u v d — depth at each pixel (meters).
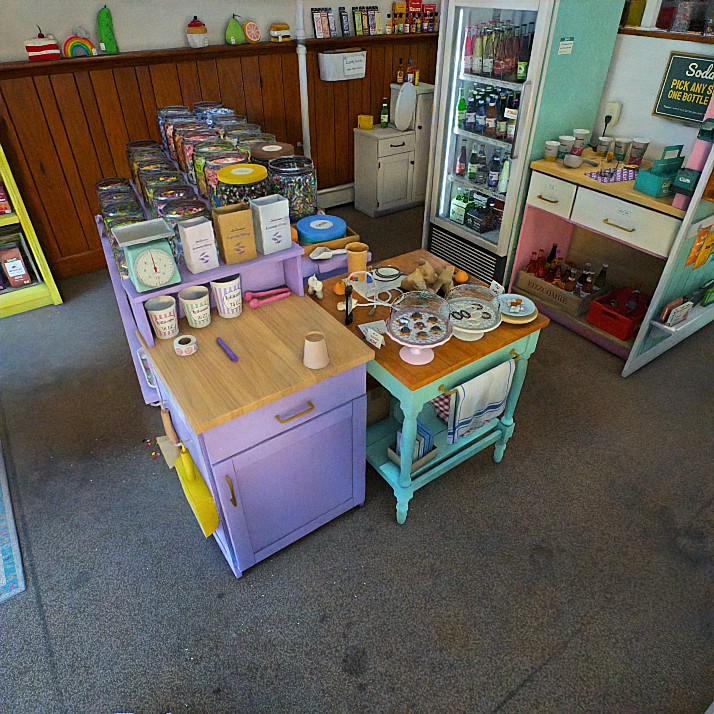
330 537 1.939
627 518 2.006
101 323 3.114
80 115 3.150
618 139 2.829
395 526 1.978
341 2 3.753
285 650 1.609
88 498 2.073
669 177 2.330
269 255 1.666
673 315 2.421
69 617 1.683
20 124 2.992
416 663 1.579
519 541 1.926
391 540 1.929
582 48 2.635
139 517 2.003
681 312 2.438
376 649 1.613
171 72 3.324
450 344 1.654
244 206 1.596
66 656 1.584
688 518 2.003
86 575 1.804
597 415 2.478
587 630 1.658
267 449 1.510
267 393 1.399
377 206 4.348
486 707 1.480
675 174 2.387
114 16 3.010
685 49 2.533
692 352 2.896
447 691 1.515
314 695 1.506
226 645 1.619
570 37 2.543
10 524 1.962
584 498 2.084
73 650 1.599
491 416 1.813
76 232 3.481
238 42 3.397
